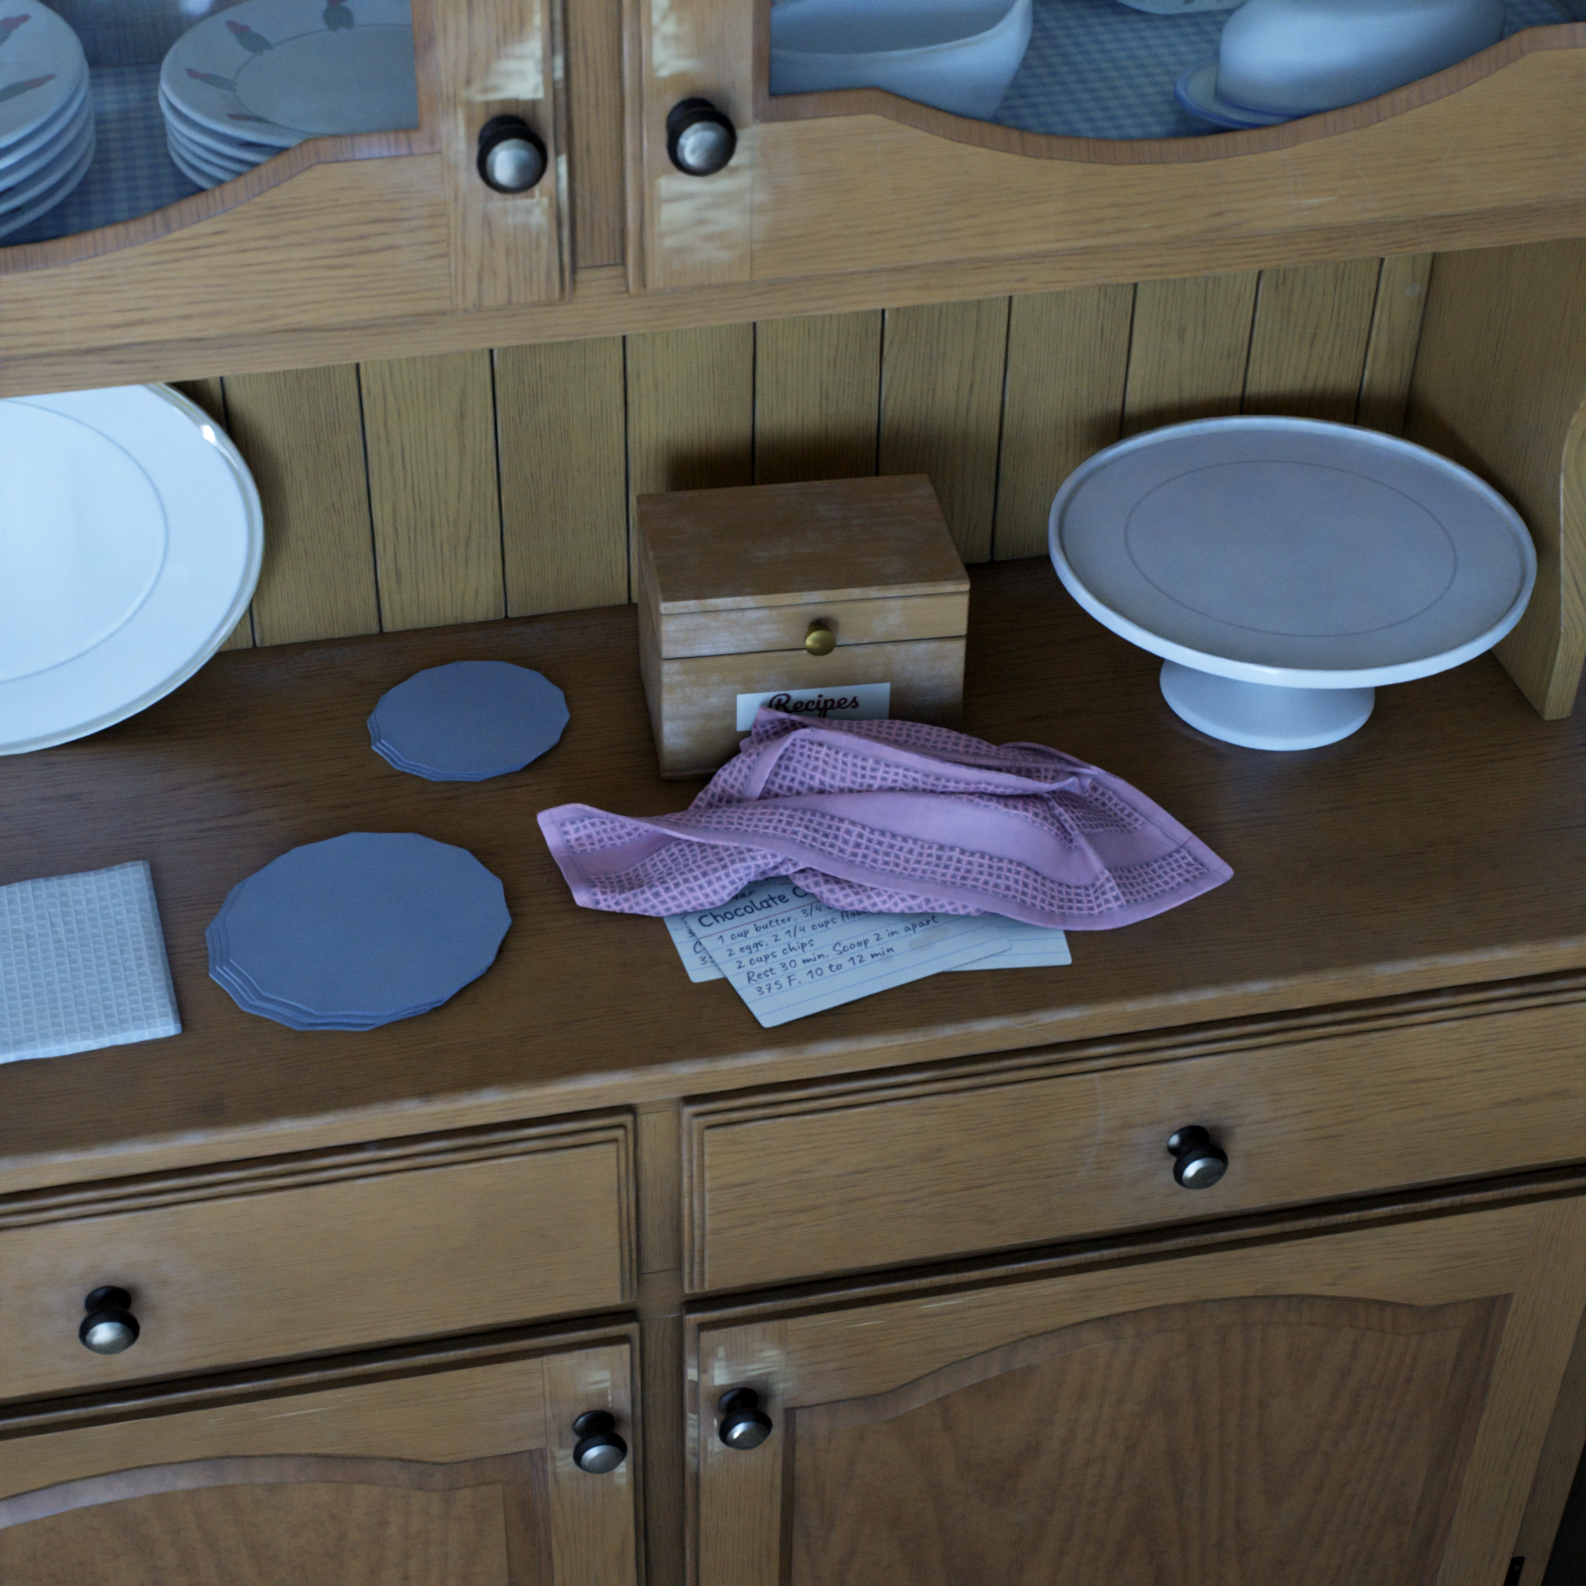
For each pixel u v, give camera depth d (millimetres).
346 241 1263
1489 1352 1752
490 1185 1485
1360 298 1753
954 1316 1625
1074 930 1533
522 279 1292
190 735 1684
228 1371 1565
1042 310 1714
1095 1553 1802
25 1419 1539
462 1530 1664
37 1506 1581
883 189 1299
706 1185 1518
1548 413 1624
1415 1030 1550
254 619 1743
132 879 1568
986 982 1500
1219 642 1566
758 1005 1485
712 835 1551
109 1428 1545
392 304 1287
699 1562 1726
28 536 1640
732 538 1615
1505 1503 1853
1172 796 1627
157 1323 1501
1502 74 1324
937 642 1601
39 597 1655
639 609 1697
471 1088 1440
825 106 1271
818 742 1563
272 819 1619
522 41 1221
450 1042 1467
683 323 1345
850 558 1597
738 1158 1509
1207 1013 1502
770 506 1642
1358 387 1795
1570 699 1675
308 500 1697
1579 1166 1678
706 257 1303
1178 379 1764
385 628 1765
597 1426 1613
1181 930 1532
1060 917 1536
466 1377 1576
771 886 1565
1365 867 1574
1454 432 1749
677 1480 1702
